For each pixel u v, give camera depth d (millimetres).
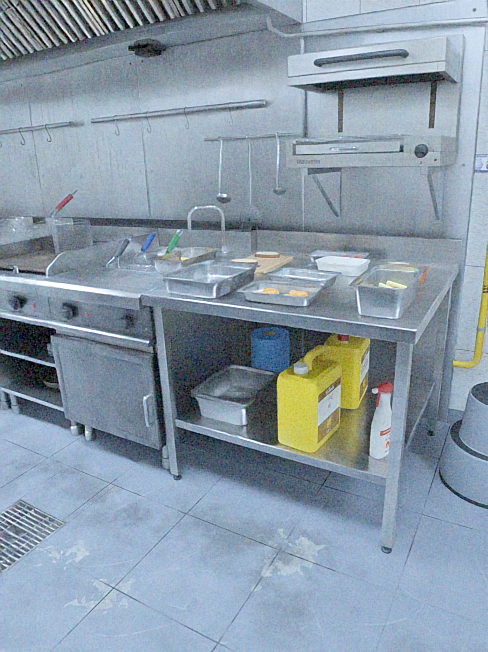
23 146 3388
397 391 1455
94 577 1605
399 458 1520
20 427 2565
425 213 2199
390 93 2025
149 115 2706
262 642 1361
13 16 2540
